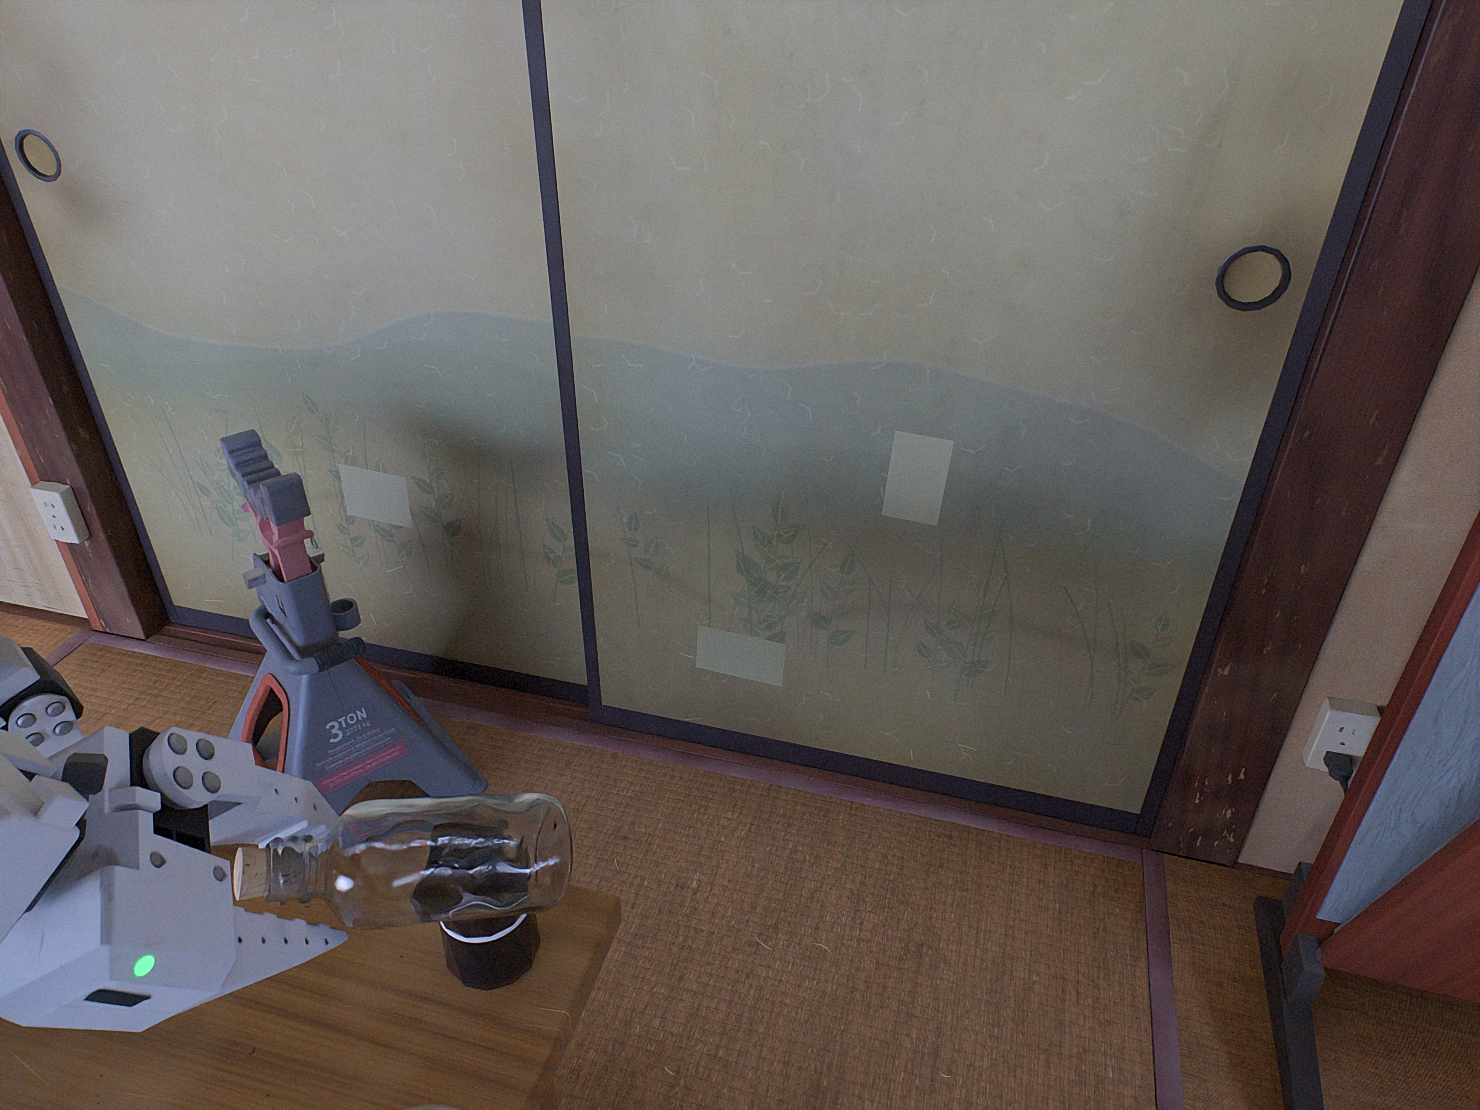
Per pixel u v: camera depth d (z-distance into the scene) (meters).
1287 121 0.990
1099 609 1.324
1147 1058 1.234
